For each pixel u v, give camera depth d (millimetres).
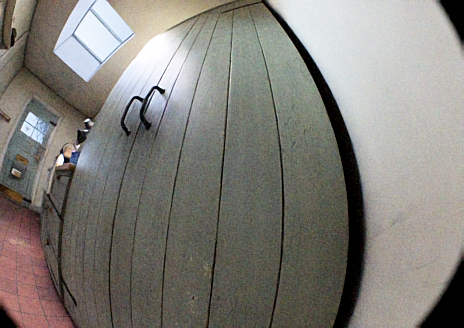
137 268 206
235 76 317
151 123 370
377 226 90
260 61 309
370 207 112
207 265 173
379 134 97
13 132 979
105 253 251
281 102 239
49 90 1696
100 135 529
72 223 382
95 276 232
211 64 383
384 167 90
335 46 143
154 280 185
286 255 143
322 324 72
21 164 1116
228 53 379
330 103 233
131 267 213
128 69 851
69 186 522
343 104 177
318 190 161
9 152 894
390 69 57
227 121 268
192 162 259
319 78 262
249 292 136
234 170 222
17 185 1012
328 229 135
